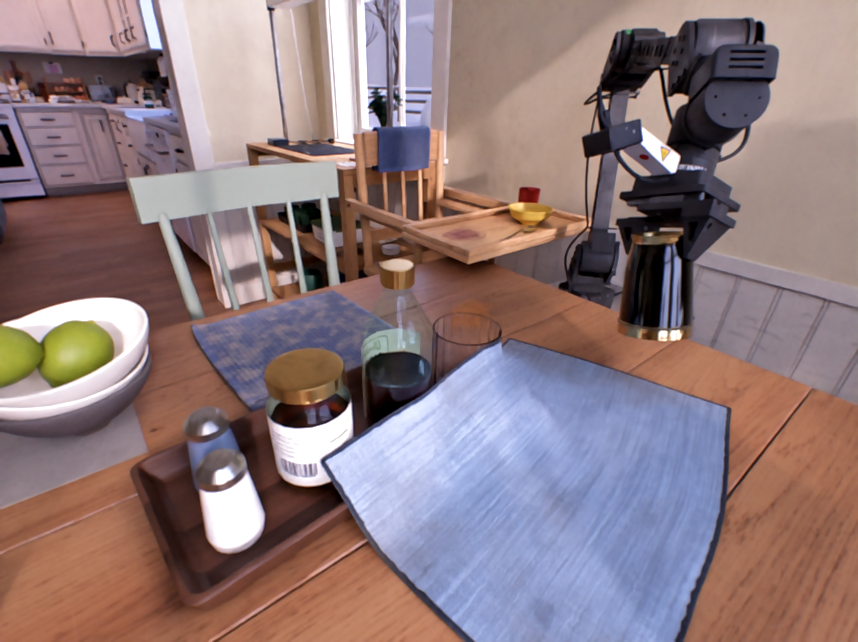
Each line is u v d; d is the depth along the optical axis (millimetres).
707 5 914
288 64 2156
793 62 836
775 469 445
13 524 370
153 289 2627
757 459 459
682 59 475
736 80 410
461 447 435
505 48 1323
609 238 927
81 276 2781
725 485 423
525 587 330
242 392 531
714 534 374
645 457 453
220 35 1939
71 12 4477
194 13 1853
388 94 1425
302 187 1040
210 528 332
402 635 300
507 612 314
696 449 466
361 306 763
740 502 407
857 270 848
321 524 345
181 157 2408
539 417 472
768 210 931
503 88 1369
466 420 449
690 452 462
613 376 585
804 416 521
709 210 427
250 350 619
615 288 1195
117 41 4587
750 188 945
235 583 305
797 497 414
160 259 3090
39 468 423
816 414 525
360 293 812
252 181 970
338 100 2161
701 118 428
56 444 452
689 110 449
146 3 3496
